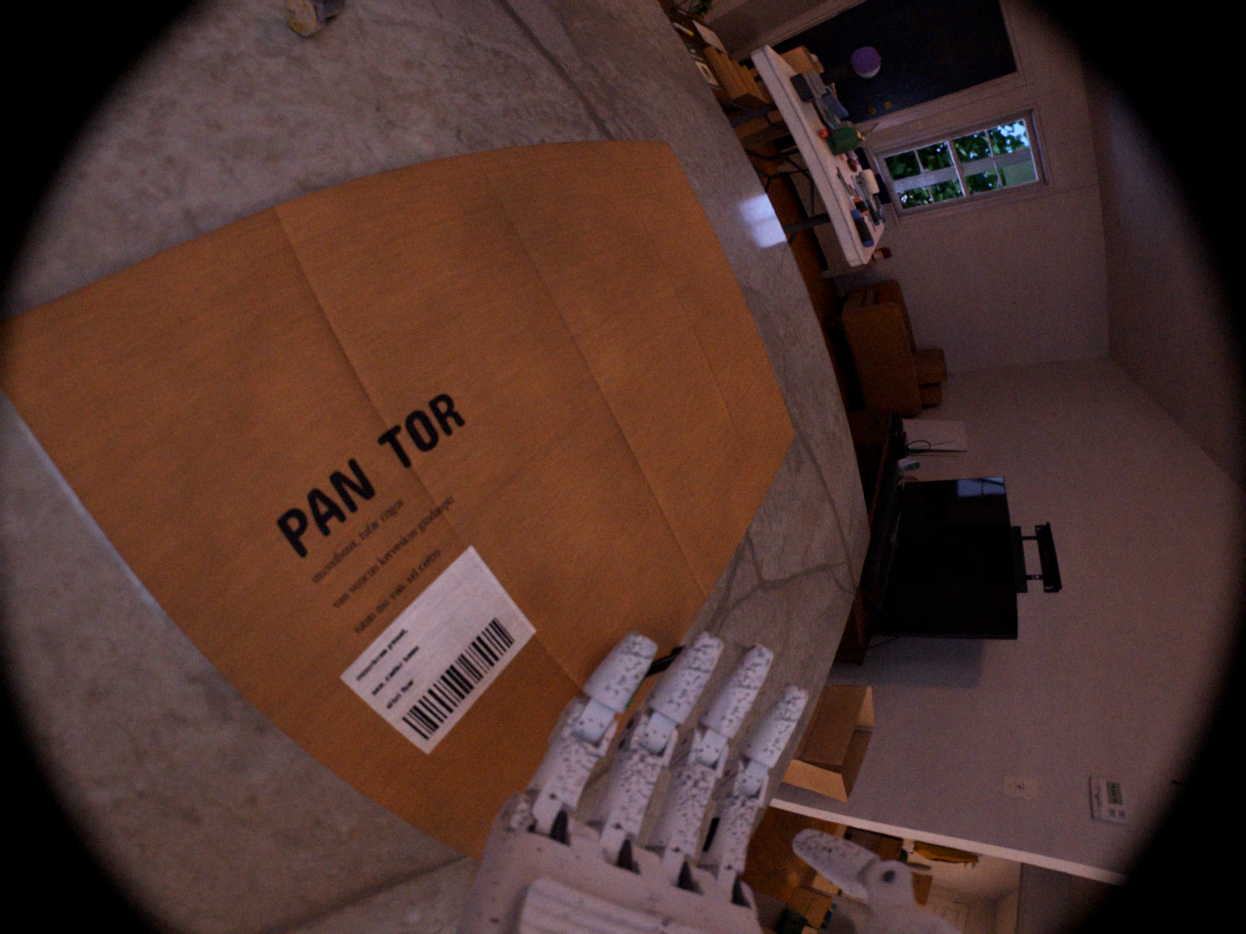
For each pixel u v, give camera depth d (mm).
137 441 84
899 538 1724
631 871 84
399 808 135
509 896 59
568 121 227
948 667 1335
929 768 1060
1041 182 1871
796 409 437
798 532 423
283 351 121
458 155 168
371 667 139
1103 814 605
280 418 121
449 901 143
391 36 136
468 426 176
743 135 1649
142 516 84
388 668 144
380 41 132
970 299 2710
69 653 66
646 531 251
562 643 205
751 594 346
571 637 209
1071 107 1444
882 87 2105
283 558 120
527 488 196
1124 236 1495
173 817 77
